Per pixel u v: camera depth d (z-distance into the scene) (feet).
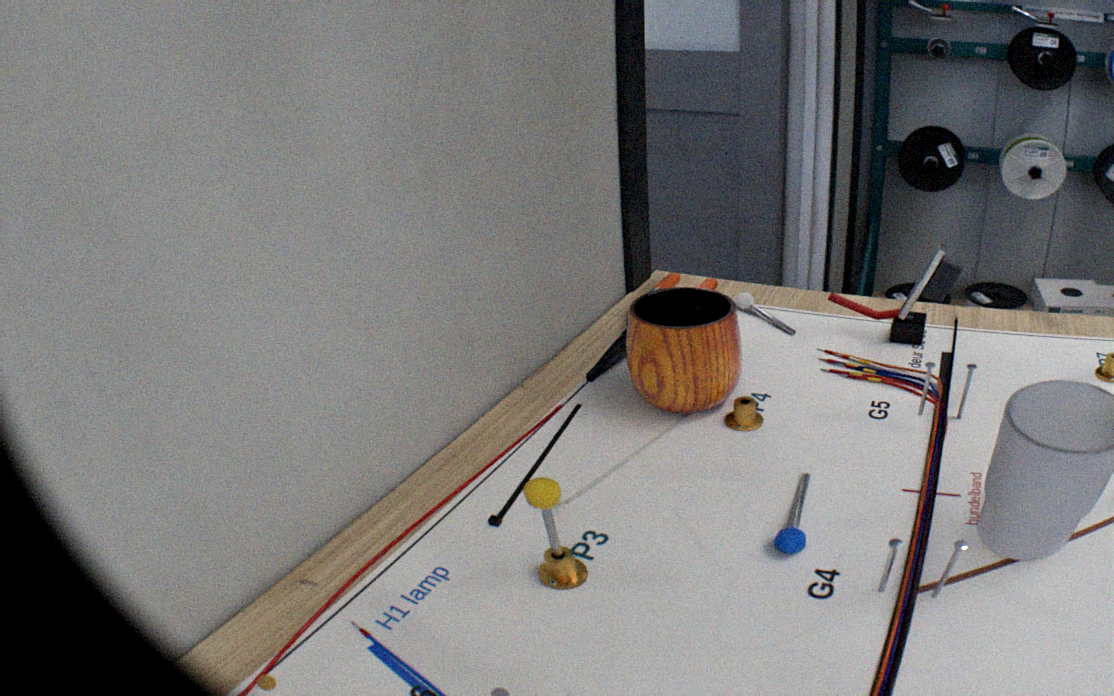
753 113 5.576
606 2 1.875
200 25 0.746
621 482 1.239
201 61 0.758
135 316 0.663
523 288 1.623
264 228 0.898
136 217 0.672
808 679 0.735
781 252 5.991
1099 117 6.352
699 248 6.168
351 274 1.086
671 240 6.263
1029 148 6.106
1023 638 0.756
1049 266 6.934
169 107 0.715
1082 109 6.398
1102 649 0.685
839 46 5.408
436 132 1.283
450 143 1.327
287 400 0.929
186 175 0.753
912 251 7.432
